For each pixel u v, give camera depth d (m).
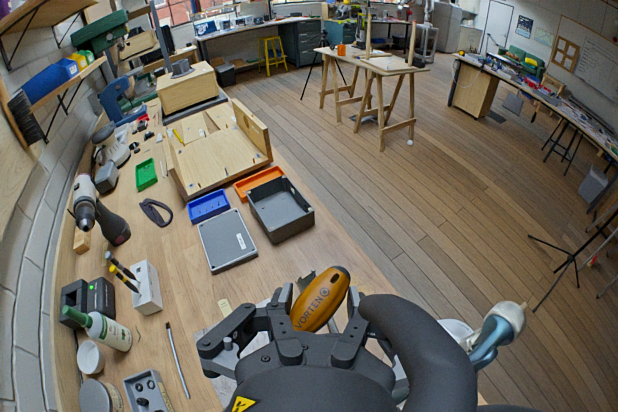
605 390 0.504
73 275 0.434
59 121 0.582
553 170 1.976
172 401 0.289
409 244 1.508
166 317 0.391
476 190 1.795
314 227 0.518
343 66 3.854
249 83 3.478
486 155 2.116
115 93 0.849
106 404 0.232
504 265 1.332
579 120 1.366
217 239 0.490
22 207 0.331
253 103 2.939
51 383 0.217
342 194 1.817
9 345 0.163
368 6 3.939
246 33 3.502
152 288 0.396
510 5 3.885
